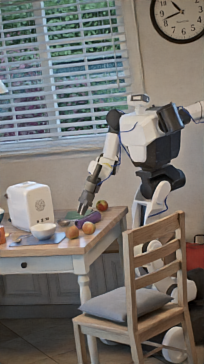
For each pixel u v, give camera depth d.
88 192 5.000
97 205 5.535
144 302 4.549
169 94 5.966
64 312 6.034
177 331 5.033
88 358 5.315
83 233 5.108
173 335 5.013
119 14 5.993
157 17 5.859
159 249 4.414
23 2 6.024
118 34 5.865
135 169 6.149
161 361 5.129
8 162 6.400
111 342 5.433
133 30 5.921
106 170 4.994
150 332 4.467
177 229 4.525
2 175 6.451
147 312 4.550
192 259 5.938
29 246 4.985
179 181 5.305
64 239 5.035
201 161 6.001
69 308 6.016
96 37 5.905
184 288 4.601
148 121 5.037
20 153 6.243
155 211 5.171
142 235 4.316
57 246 4.912
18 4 6.011
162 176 5.249
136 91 6.008
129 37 5.941
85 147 6.112
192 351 4.652
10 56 6.108
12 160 6.387
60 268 4.946
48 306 6.059
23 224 5.272
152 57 5.945
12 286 6.115
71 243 4.934
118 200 6.234
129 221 6.244
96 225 5.245
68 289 6.000
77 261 4.884
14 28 6.110
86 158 6.236
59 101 6.083
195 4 5.767
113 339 4.496
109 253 5.849
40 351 5.518
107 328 4.491
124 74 6.073
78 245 4.877
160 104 5.999
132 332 4.372
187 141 6.000
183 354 5.092
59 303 6.035
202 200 6.058
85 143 6.179
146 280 4.387
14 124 6.405
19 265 5.016
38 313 6.094
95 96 6.029
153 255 4.388
